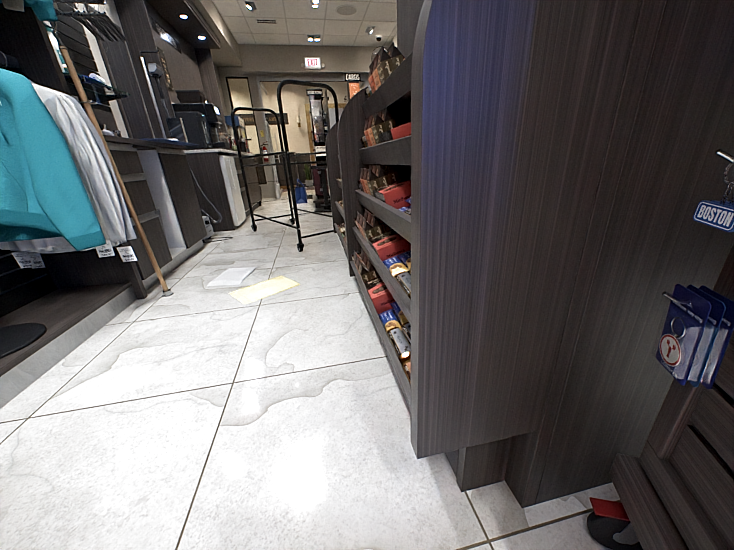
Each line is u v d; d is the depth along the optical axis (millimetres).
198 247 2727
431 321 392
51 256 1558
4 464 775
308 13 4433
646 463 481
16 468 763
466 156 320
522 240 375
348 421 851
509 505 628
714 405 379
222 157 3229
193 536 603
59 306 1408
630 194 383
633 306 463
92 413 925
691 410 411
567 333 454
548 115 322
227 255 2505
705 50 332
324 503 649
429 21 268
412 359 442
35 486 716
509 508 623
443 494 655
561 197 364
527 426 520
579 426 553
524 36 288
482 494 651
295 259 2311
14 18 1218
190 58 4250
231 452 776
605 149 352
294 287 1789
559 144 337
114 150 1616
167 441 817
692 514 387
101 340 1327
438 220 341
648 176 379
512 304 410
